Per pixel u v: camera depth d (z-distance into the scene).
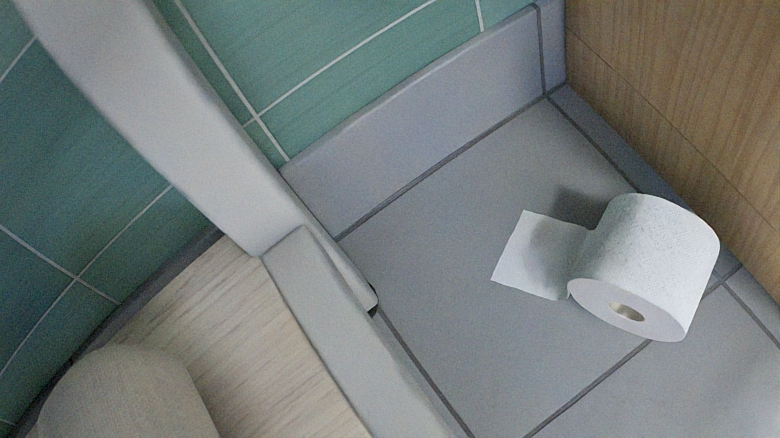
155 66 0.166
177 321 0.280
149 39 0.156
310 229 0.307
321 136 0.370
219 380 0.271
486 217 0.460
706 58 0.321
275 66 0.298
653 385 0.421
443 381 0.423
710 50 0.313
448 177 0.470
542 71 0.465
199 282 0.287
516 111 0.488
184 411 0.220
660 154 0.444
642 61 0.378
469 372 0.425
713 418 0.414
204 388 0.270
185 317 0.281
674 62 0.350
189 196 0.226
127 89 0.163
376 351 0.276
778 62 0.275
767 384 0.420
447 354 0.429
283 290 0.285
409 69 0.377
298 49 0.301
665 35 0.338
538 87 0.480
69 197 0.247
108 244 0.295
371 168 0.421
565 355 0.428
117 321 0.335
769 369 0.423
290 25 0.283
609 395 0.419
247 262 0.290
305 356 0.275
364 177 0.423
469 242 0.454
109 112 0.164
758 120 0.320
